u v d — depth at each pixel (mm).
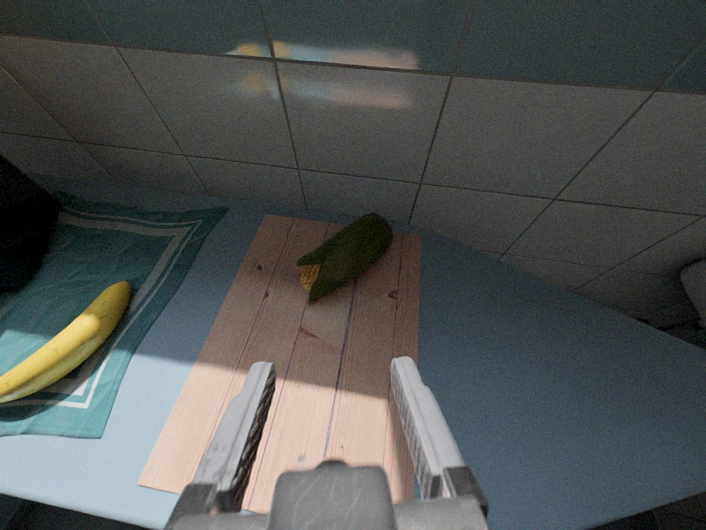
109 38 306
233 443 89
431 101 302
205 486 76
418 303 324
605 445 250
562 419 261
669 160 314
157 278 342
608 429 256
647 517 864
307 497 53
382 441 248
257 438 104
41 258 358
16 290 332
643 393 274
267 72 306
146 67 326
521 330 308
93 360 287
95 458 242
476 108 300
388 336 302
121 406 264
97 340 280
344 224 395
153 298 327
